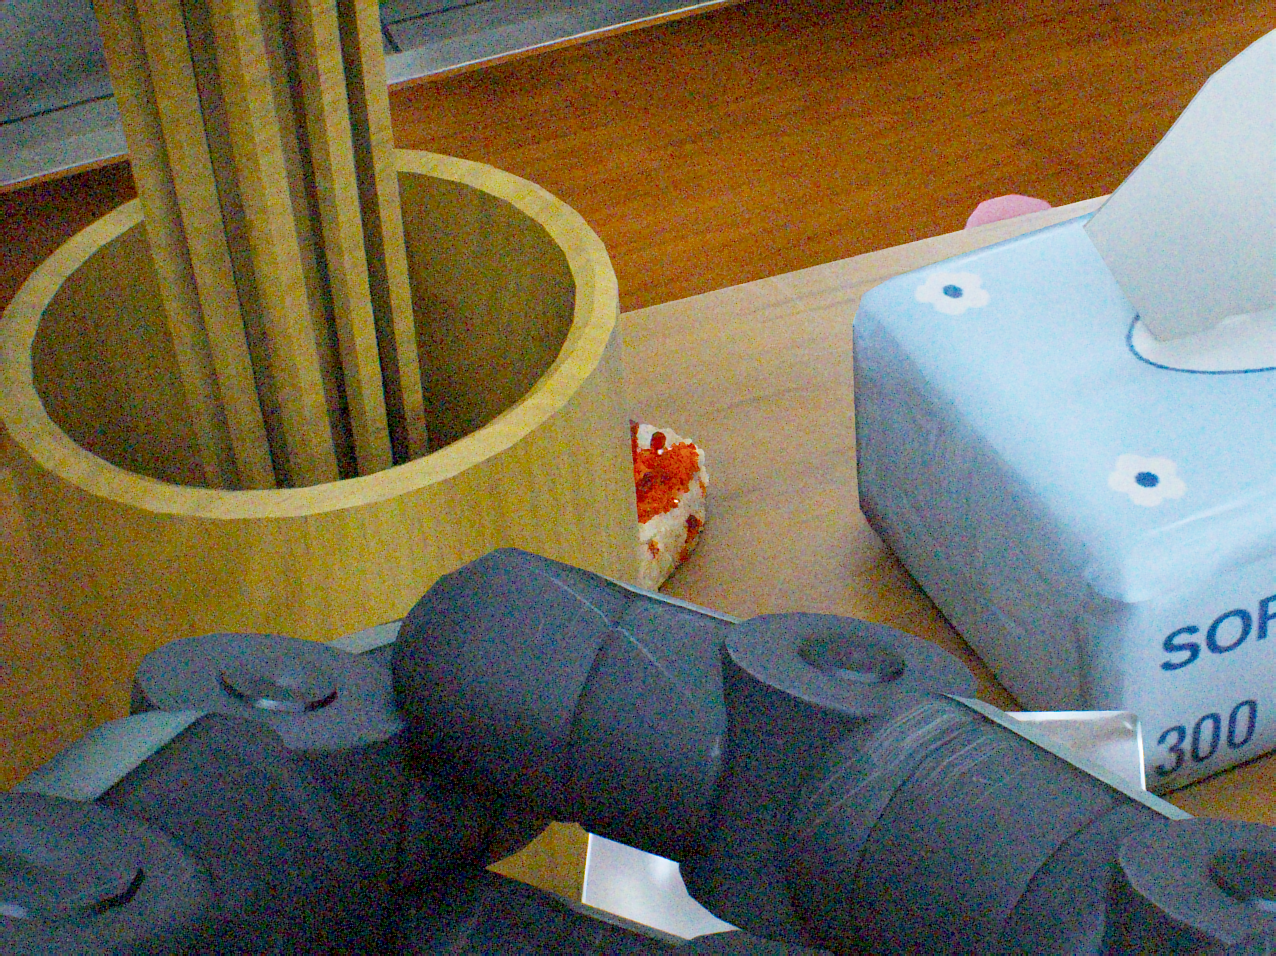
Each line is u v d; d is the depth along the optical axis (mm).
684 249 1989
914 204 2029
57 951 143
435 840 188
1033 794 165
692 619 182
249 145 375
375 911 185
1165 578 479
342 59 404
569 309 435
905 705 173
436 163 447
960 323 527
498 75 2180
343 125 386
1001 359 518
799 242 1993
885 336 534
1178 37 2209
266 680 183
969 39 2211
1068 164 2067
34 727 534
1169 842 160
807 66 2182
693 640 180
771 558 571
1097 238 498
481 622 181
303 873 169
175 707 177
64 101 2165
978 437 509
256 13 364
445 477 386
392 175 405
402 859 188
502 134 2113
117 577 393
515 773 180
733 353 626
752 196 2040
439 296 460
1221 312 523
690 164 2075
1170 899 153
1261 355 518
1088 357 518
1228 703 503
